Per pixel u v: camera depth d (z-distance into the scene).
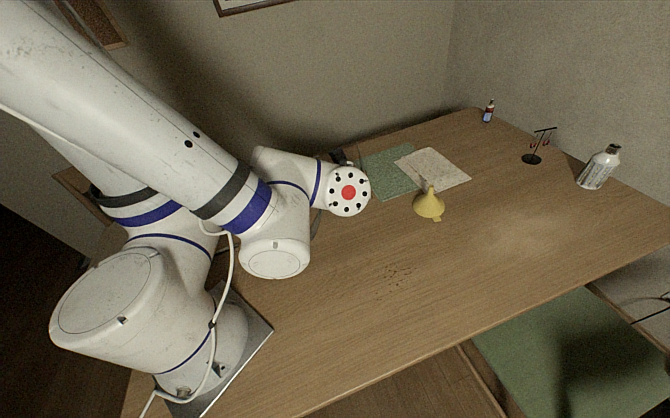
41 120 0.208
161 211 0.446
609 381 0.624
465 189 0.801
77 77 0.203
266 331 0.572
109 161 0.242
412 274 0.627
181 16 1.029
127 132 0.228
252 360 0.544
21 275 1.816
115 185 0.405
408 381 1.042
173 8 1.006
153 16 1.002
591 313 0.734
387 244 0.700
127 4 0.958
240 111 1.341
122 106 0.223
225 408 0.491
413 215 0.759
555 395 0.621
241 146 1.468
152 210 0.436
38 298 1.644
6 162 1.150
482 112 1.109
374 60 1.401
